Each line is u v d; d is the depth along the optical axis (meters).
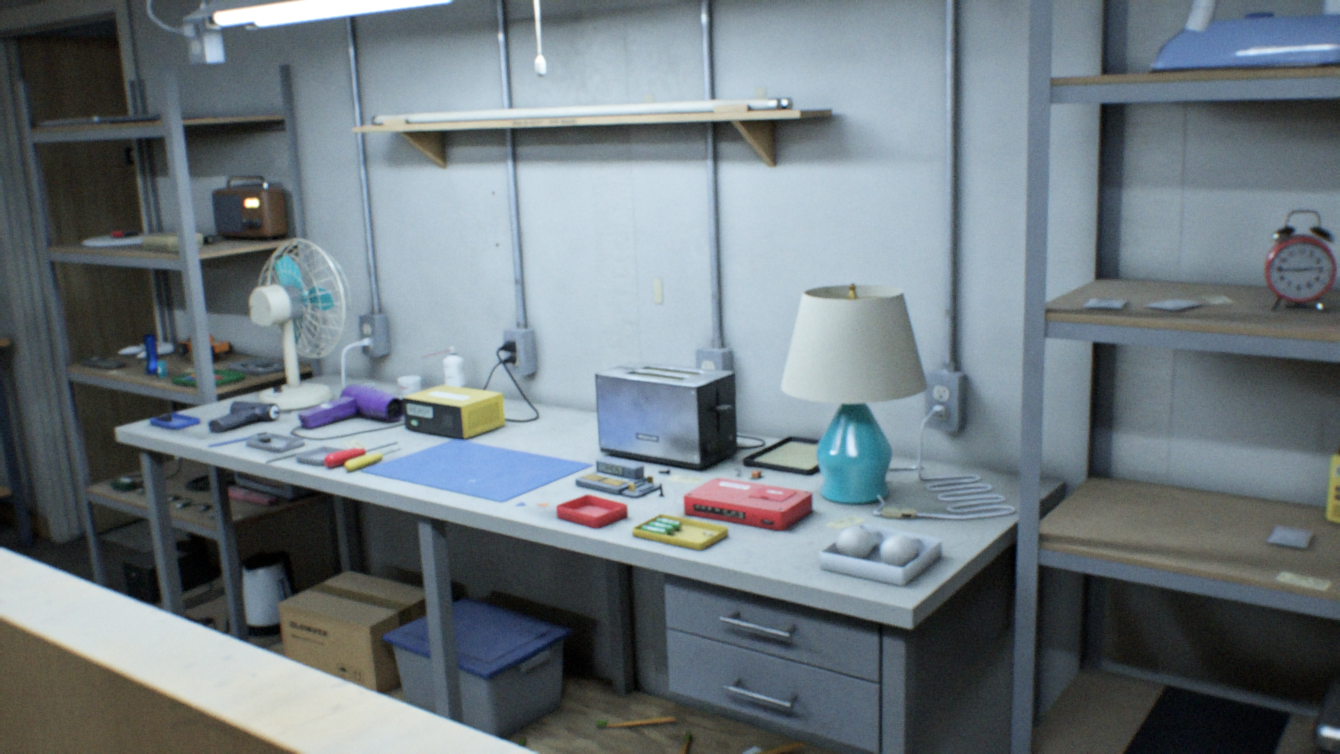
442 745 0.183
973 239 2.343
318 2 2.396
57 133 3.498
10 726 0.248
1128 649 2.330
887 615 1.813
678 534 2.127
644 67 2.711
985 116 2.277
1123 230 2.171
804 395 2.171
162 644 0.223
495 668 2.792
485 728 2.848
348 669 3.135
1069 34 2.154
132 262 3.398
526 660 2.862
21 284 4.646
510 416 3.001
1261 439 2.106
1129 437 2.243
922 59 2.326
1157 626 2.286
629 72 2.738
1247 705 2.197
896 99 2.375
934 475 2.398
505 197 3.042
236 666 0.213
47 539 4.940
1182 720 2.157
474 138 3.062
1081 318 1.851
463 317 3.221
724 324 2.730
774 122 2.545
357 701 0.198
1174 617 2.264
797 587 1.900
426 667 2.928
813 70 2.468
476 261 3.149
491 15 2.943
